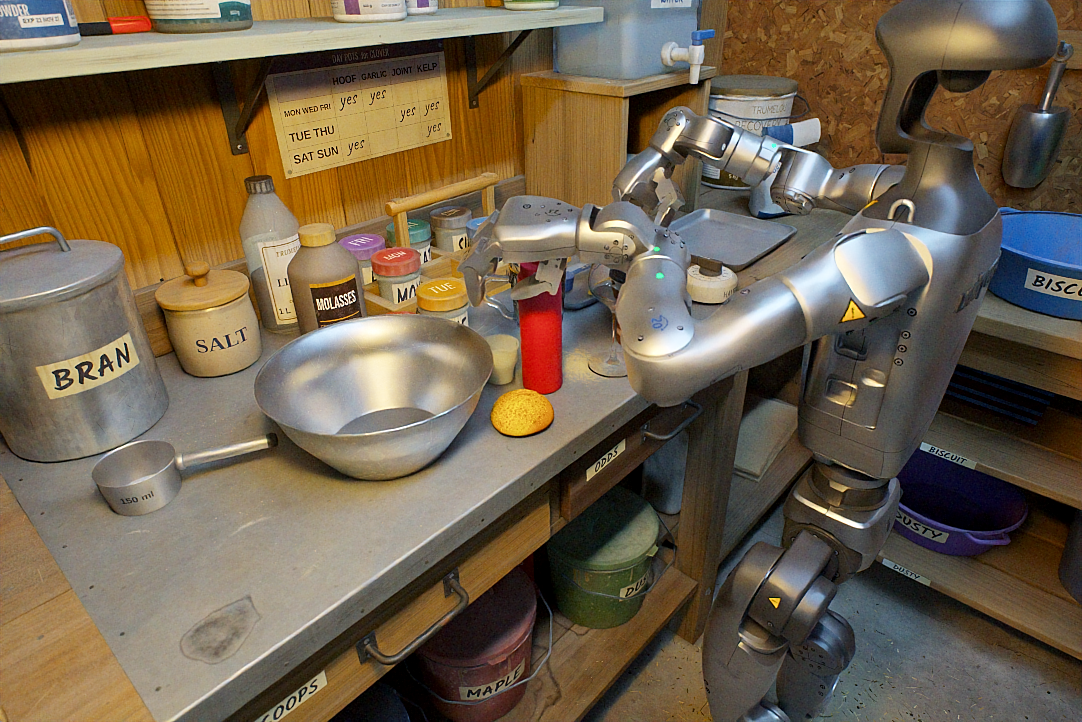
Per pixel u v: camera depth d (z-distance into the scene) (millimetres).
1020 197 1535
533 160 1375
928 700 1411
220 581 612
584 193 1317
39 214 834
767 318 556
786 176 893
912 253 594
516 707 1197
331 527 669
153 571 624
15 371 703
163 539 659
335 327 823
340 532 663
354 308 941
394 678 1250
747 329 556
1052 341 1123
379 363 847
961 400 1498
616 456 934
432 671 1104
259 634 563
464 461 756
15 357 695
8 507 705
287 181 1058
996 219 659
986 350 1235
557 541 1270
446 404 822
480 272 699
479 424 817
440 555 674
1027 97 1458
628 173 957
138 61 654
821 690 1134
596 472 906
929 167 628
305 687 625
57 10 617
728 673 906
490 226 726
